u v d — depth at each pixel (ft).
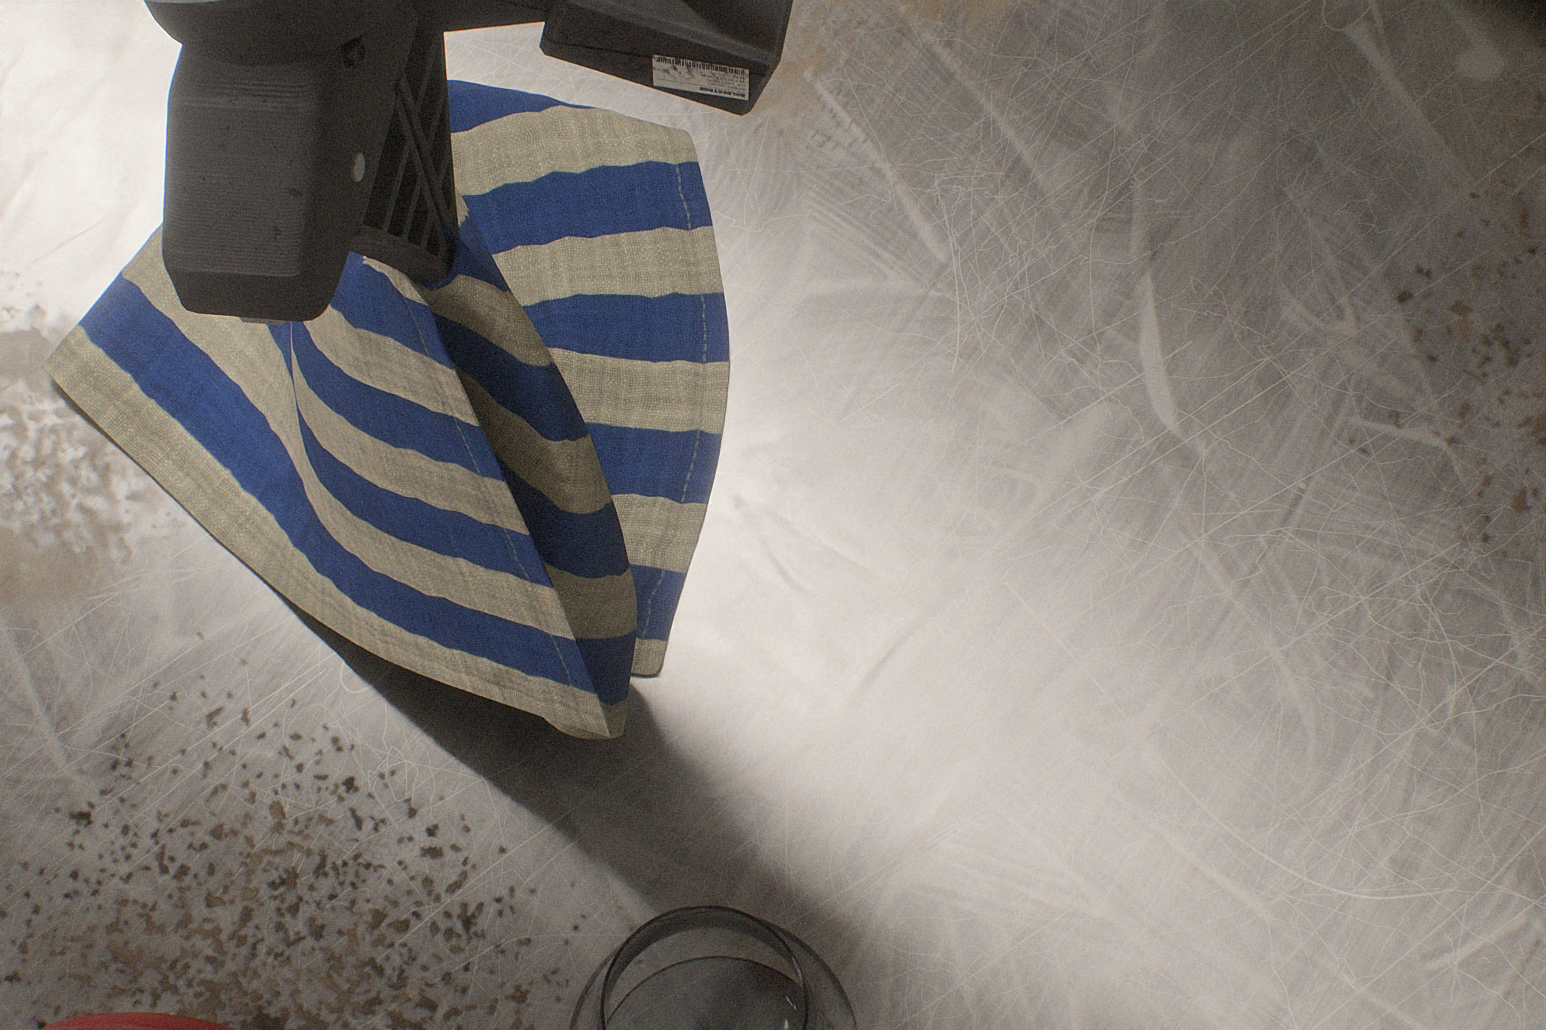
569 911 2.979
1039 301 3.160
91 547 3.098
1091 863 2.983
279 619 3.073
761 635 3.059
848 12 3.264
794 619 3.063
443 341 2.576
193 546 3.098
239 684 3.054
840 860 2.989
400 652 2.953
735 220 3.193
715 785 3.014
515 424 2.623
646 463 3.111
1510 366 3.129
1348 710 3.024
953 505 3.096
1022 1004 2.943
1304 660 3.040
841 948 2.963
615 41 2.048
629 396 3.130
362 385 2.643
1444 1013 2.930
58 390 3.150
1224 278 3.164
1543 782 2.997
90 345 3.133
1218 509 3.089
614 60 2.067
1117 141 3.213
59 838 3.009
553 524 2.703
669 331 3.149
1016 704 3.032
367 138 2.153
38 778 3.028
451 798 3.015
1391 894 2.967
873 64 3.245
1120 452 3.109
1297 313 3.151
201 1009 2.952
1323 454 3.104
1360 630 3.048
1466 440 3.106
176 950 2.973
